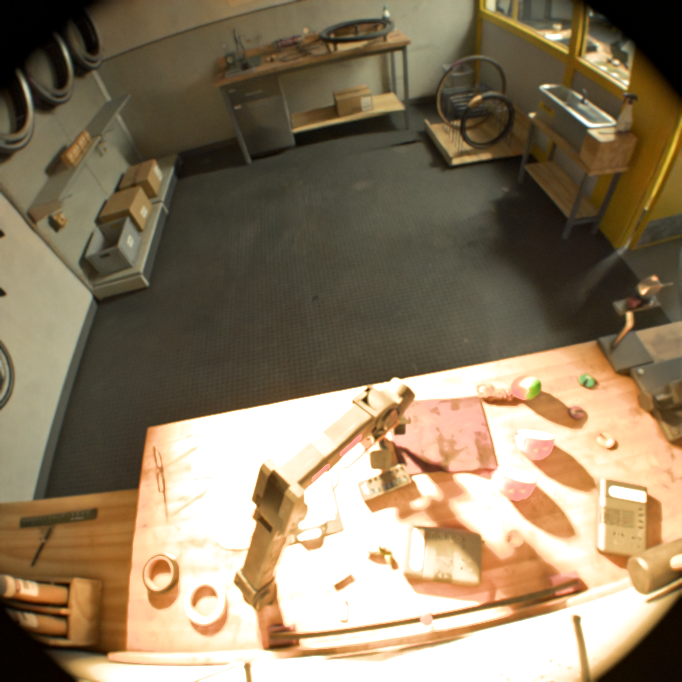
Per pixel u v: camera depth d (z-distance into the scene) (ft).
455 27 11.035
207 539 2.919
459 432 3.090
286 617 2.516
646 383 2.969
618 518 2.455
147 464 3.386
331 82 12.191
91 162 9.833
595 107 6.791
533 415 3.075
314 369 7.207
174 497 3.164
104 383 7.872
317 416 3.398
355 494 2.953
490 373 3.365
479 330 7.111
